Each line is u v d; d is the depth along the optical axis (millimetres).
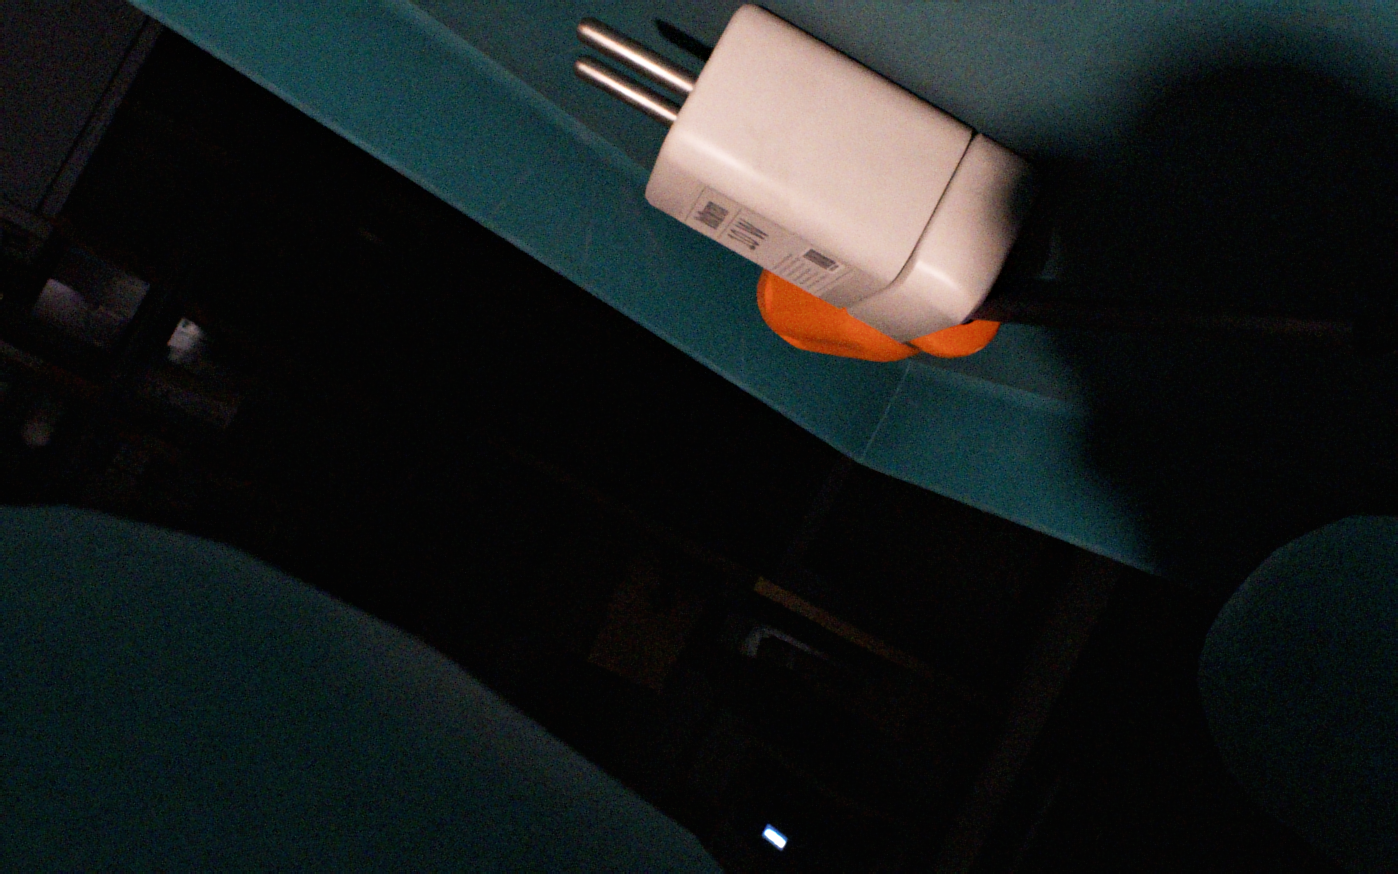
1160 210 194
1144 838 2305
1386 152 146
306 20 280
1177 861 2243
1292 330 175
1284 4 130
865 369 376
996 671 2607
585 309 3621
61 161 1435
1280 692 78
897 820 2561
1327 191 162
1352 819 75
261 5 275
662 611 2661
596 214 324
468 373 3874
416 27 293
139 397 4282
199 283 4305
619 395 3843
